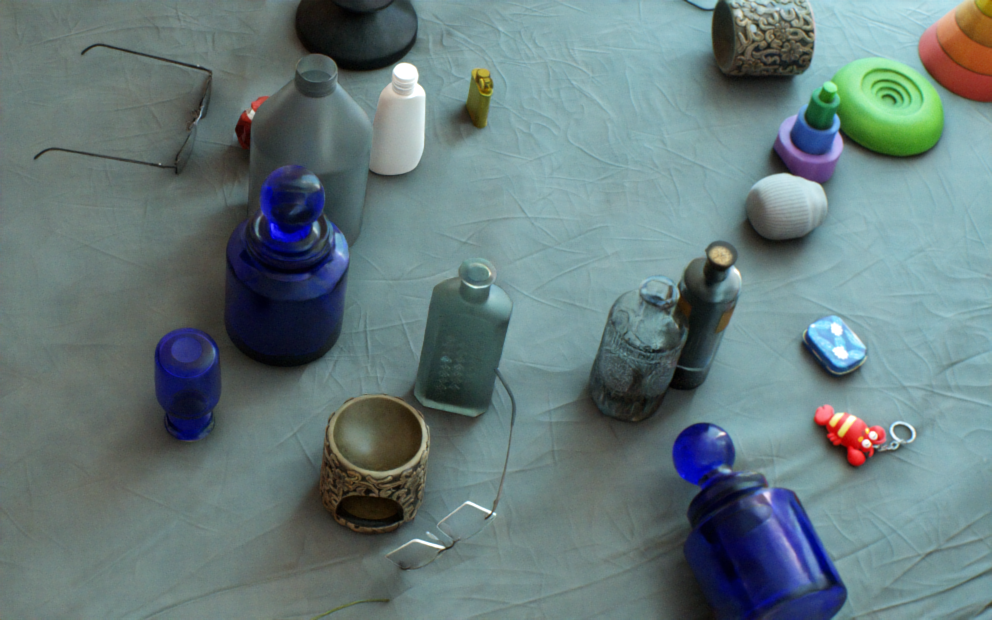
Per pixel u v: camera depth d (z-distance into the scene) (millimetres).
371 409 1516
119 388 1622
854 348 1649
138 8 1921
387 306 1686
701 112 1850
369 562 1519
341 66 1869
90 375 1626
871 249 1746
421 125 1738
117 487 1560
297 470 1575
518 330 1674
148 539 1529
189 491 1560
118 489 1559
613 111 1848
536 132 1829
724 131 1835
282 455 1586
